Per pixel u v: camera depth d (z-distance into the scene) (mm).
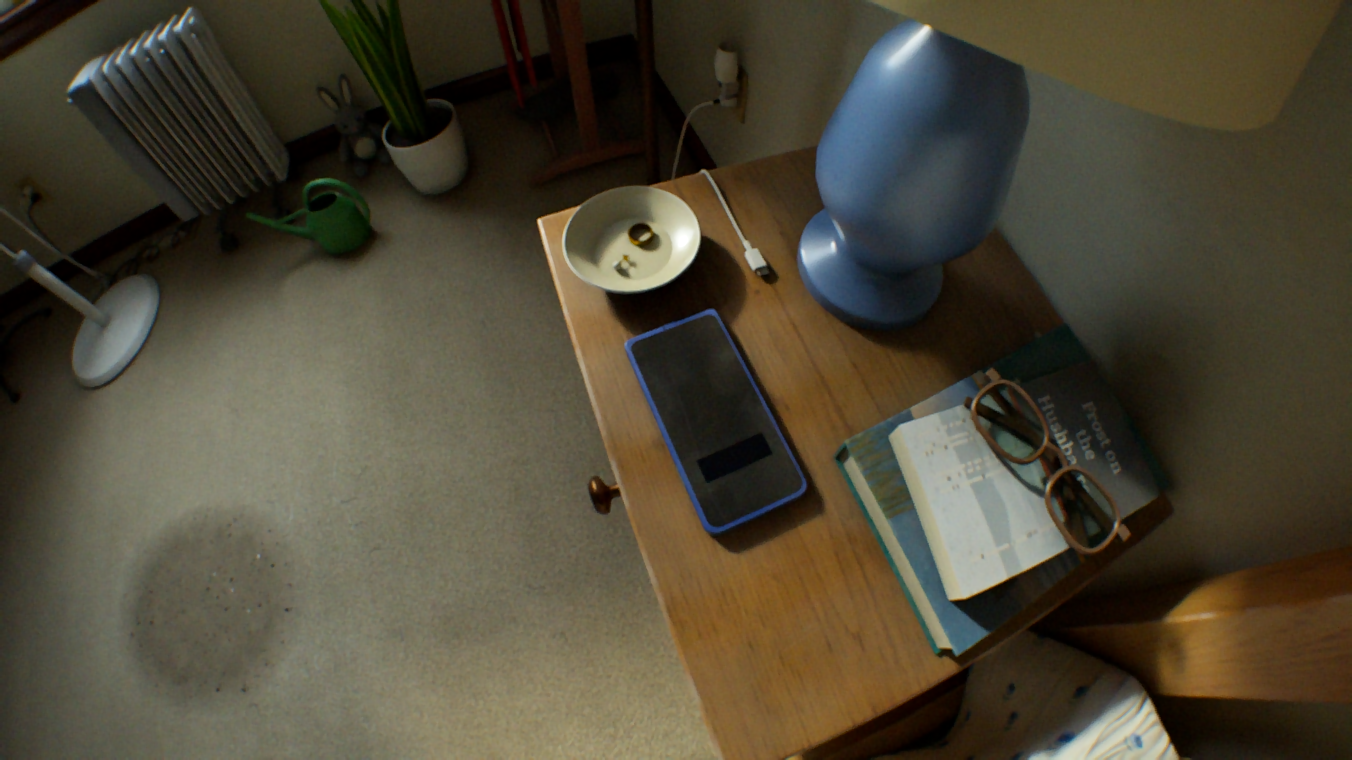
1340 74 153
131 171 1161
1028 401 295
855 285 394
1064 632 392
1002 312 408
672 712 782
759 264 425
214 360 1112
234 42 1053
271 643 811
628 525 936
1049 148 381
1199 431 305
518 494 964
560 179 1338
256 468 982
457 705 782
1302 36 93
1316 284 198
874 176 289
